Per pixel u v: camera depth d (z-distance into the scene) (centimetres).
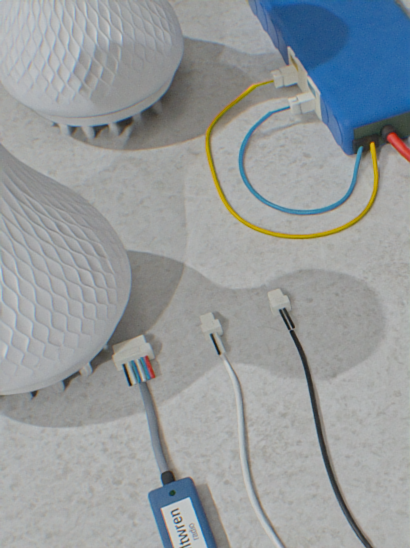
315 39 46.9
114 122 45.5
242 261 40.6
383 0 48.9
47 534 32.7
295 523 32.6
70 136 46.4
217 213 42.5
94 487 33.8
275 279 39.9
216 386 36.5
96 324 34.0
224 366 37.1
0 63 43.1
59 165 45.0
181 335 38.1
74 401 36.3
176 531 31.8
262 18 50.2
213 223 42.1
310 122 46.3
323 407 35.6
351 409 35.5
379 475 33.7
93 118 44.2
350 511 32.8
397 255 40.5
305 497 33.3
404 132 44.6
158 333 38.2
